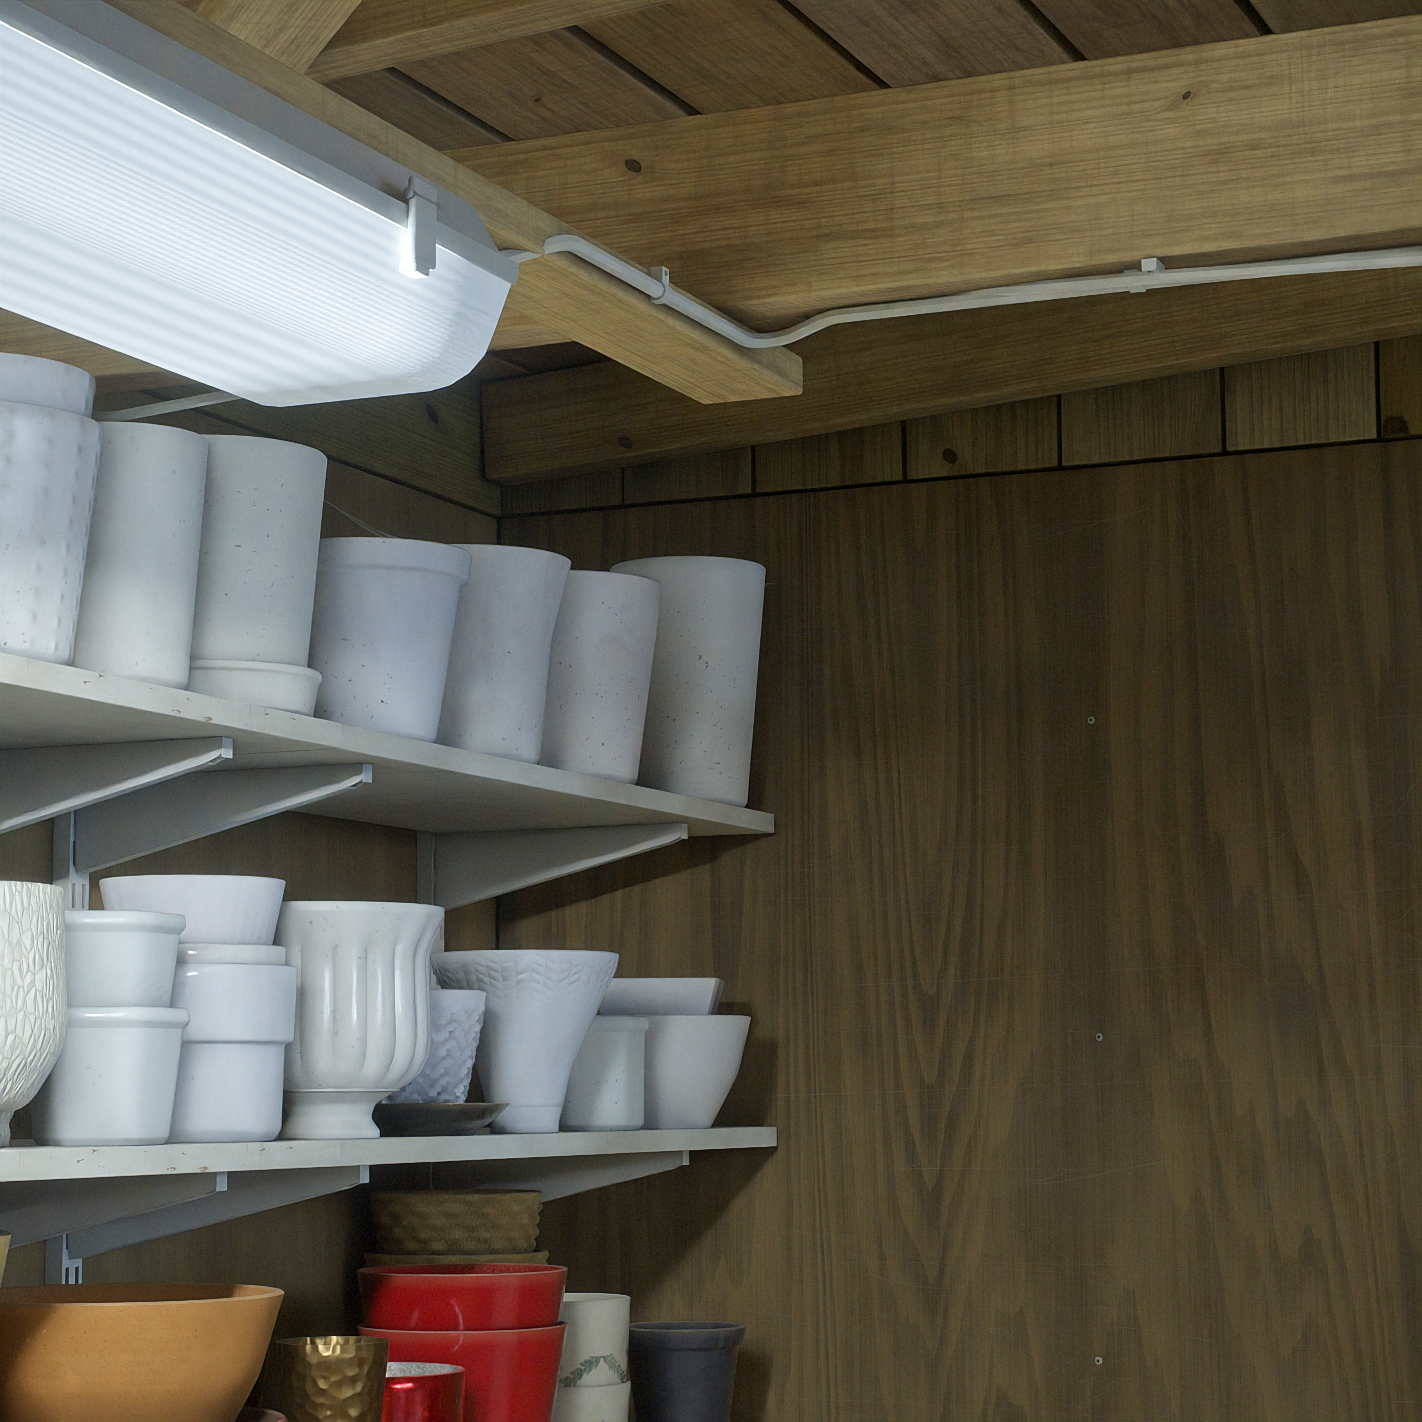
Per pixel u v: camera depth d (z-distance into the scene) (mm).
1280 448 2793
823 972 2904
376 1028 2182
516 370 3034
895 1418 2830
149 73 1237
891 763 2899
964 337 2863
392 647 2290
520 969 2438
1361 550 2745
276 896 2114
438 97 2277
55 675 1885
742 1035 2757
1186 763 2787
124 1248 2440
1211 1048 2751
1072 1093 2797
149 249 1271
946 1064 2847
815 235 1842
